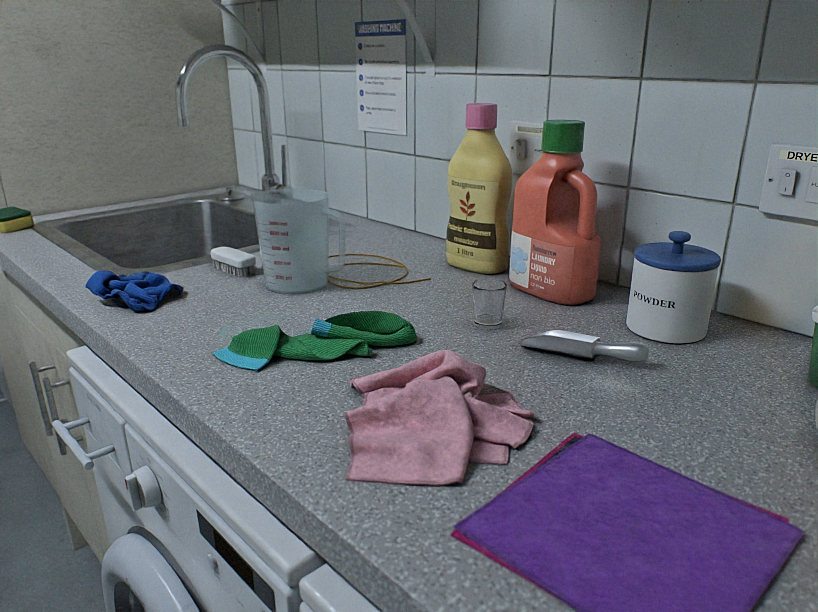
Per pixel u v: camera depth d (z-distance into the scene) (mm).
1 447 2215
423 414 609
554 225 913
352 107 1370
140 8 1520
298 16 1426
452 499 529
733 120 822
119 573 838
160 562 800
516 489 534
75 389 948
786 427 626
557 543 474
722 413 651
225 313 913
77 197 1538
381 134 1323
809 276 803
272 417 651
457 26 1109
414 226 1322
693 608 417
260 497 586
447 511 515
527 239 946
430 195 1264
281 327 865
